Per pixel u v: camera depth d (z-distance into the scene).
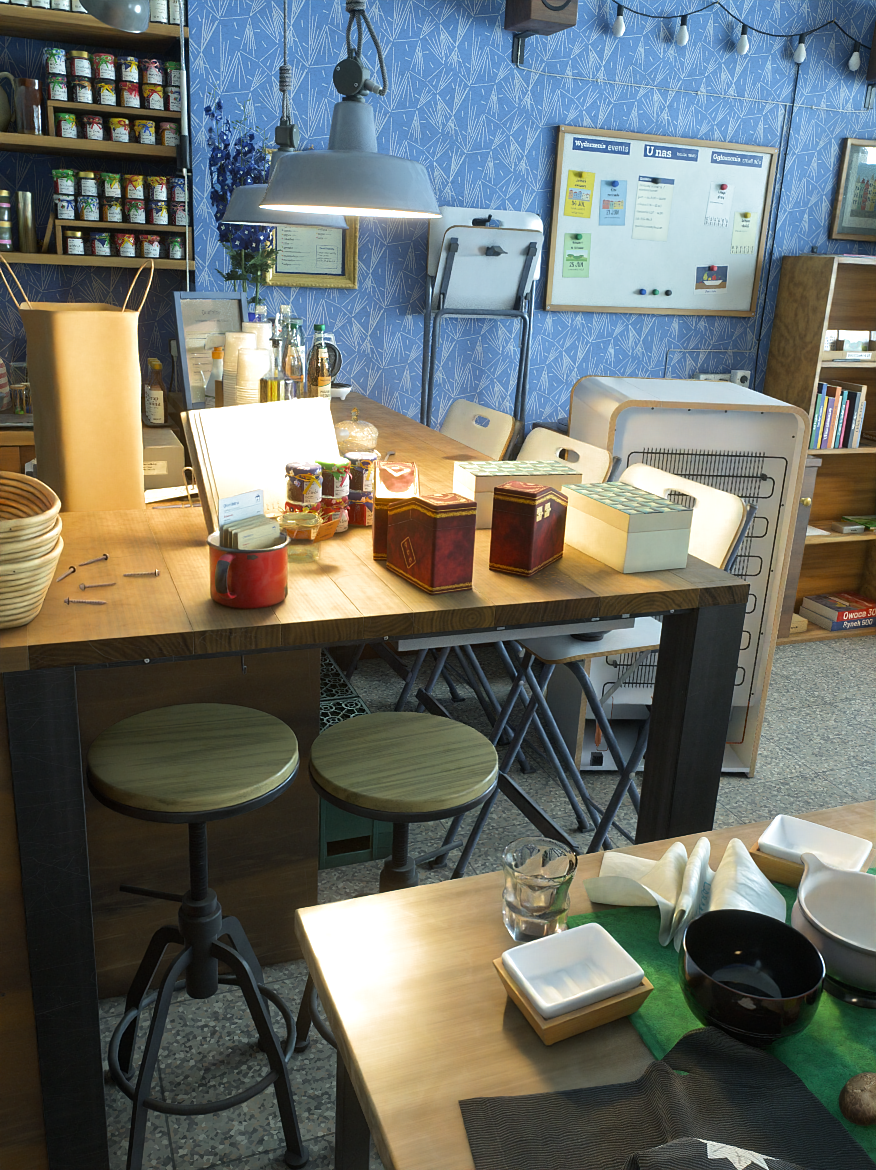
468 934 1.076
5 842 1.242
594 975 0.981
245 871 2.019
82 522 1.683
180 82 2.885
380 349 3.380
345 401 3.167
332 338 3.237
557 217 3.440
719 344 3.856
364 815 1.522
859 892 1.075
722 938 0.999
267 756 1.499
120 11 2.556
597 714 1.947
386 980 1.002
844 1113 0.853
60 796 1.243
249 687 1.898
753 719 2.961
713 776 1.636
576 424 3.040
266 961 2.105
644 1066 0.911
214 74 2.944
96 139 2.918
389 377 3.421
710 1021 0.904
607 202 3.497
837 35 3.634
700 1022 0.924
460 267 3.276
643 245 3.598
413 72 3.144
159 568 1.467
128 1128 1.710
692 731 1.589
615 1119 0.849
